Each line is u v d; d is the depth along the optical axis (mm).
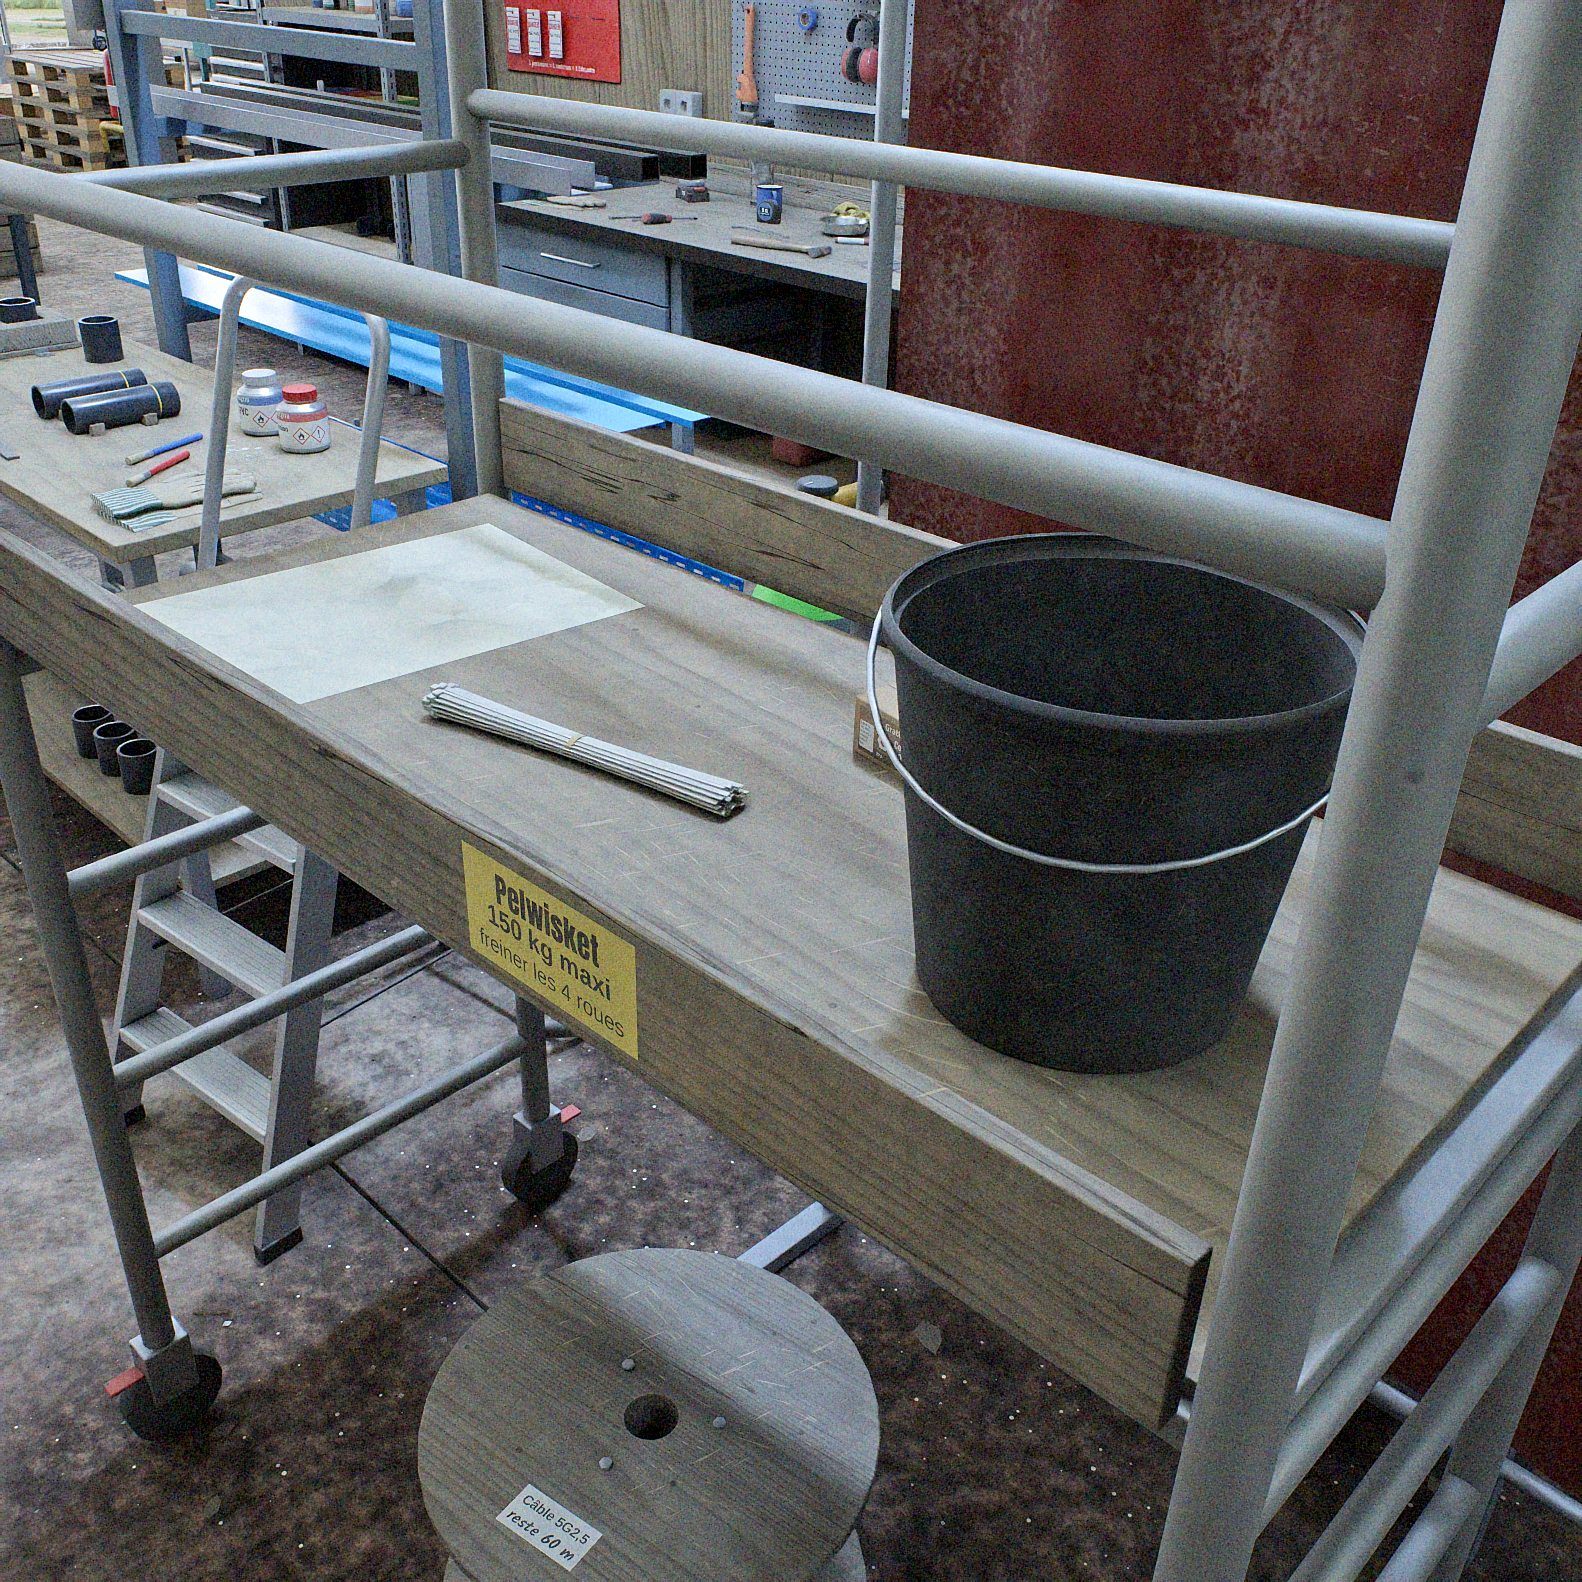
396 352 3033
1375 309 1328
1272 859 861
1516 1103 934
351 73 6697
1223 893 854
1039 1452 2025
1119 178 1165
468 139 1659
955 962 932
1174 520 532
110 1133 1771
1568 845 1096
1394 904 525
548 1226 2354
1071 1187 693
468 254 1718
